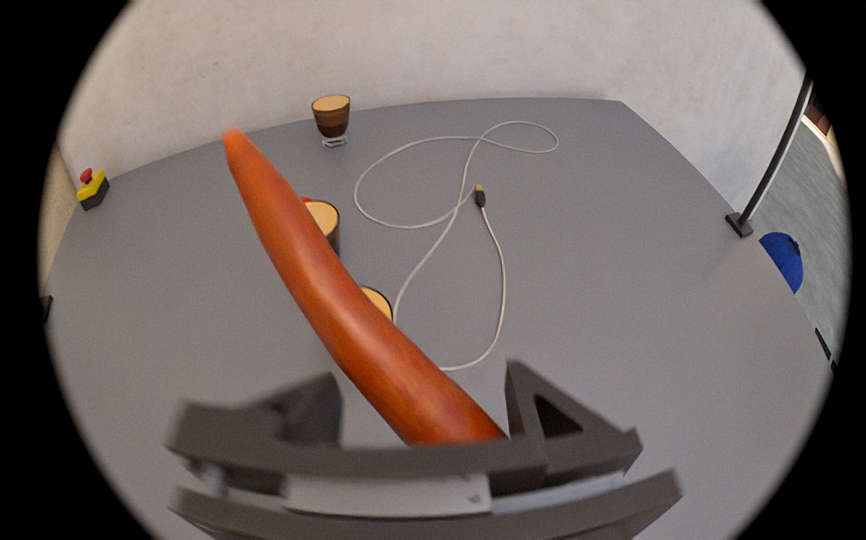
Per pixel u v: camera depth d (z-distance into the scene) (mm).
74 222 489
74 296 376
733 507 248
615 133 764
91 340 336
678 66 908
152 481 243
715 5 717
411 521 52
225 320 399
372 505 57
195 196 546
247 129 748
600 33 789
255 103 708
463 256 491
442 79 812
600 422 93
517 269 482
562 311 442
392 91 802
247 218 515
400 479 62
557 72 865
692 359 397
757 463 282
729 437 317
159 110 608
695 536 236
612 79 913
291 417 83
